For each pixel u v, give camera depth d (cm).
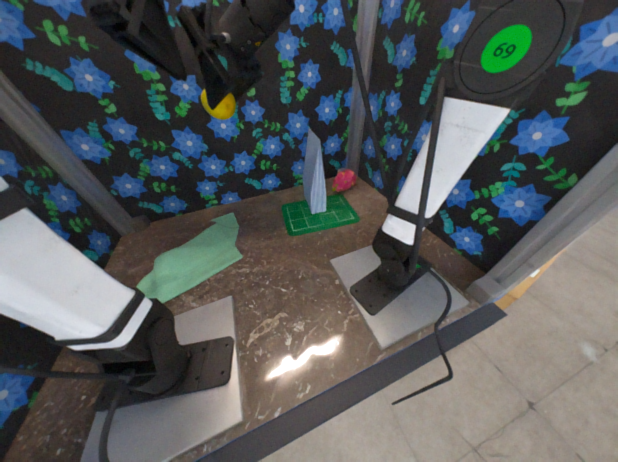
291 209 66.6
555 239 29.0
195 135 55.5
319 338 35.8
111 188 55.9
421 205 17.5
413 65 45.7
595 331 98.3
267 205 69.7
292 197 72.8
